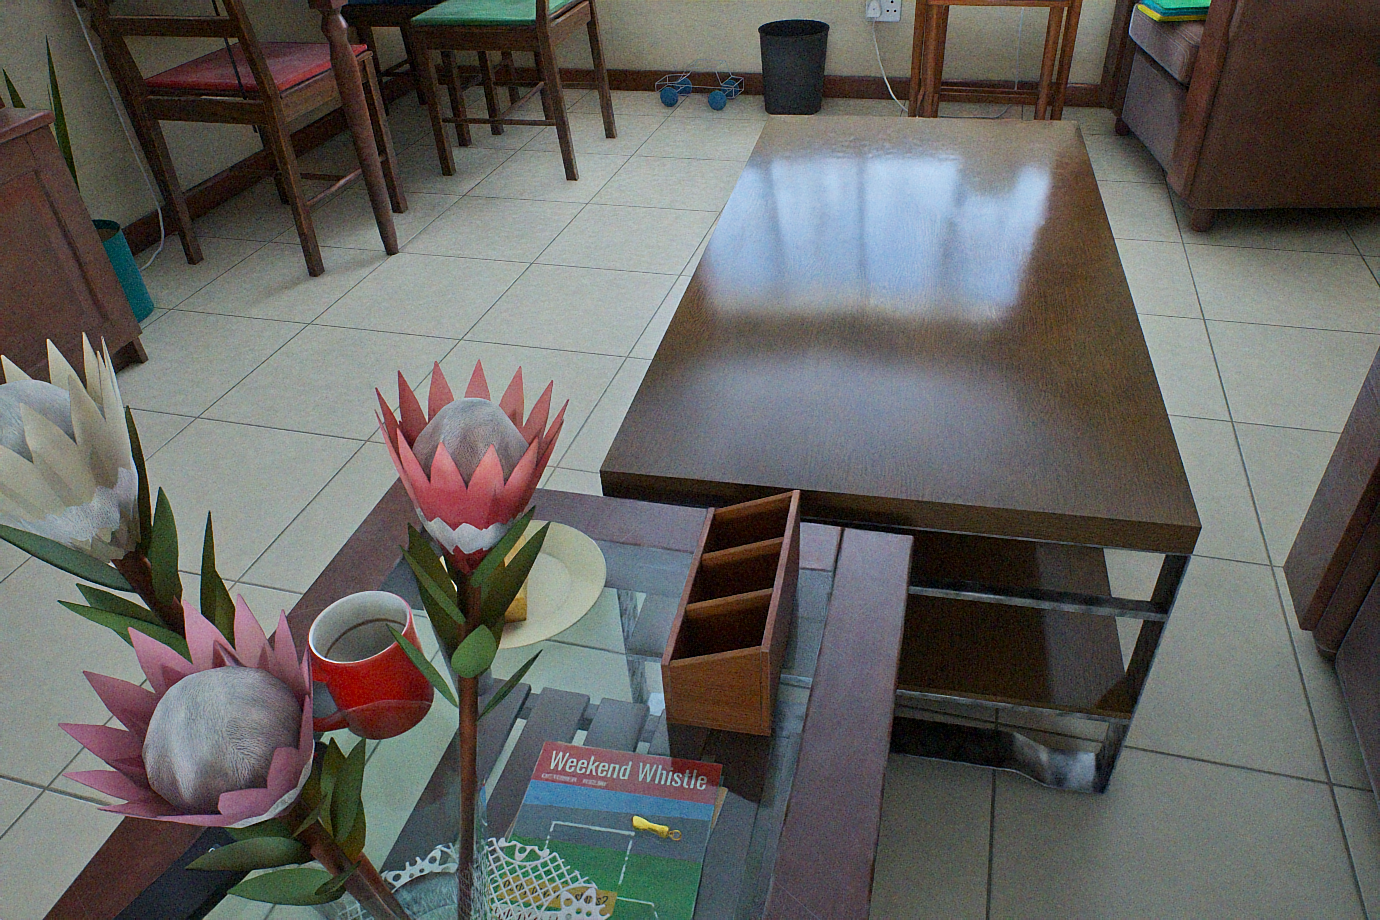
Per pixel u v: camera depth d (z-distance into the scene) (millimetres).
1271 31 2095
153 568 403
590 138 3234
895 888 1096
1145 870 1098
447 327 2217
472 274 2436
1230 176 2302
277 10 3057
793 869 666
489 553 414
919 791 1194
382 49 3610
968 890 1089
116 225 2284
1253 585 1446
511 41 2714
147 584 418
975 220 1488
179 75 2359
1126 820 1149
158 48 2638
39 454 354
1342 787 1169
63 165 1877
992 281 1323
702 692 741
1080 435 1031
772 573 818
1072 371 1132
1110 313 1237
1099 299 1268
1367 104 2177
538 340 2148
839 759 736
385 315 2280
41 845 1190
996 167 1661
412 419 422
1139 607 991
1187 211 2538
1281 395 1841
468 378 2032
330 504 1711
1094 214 1486
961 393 1106
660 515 978
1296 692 1285
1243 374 1905
